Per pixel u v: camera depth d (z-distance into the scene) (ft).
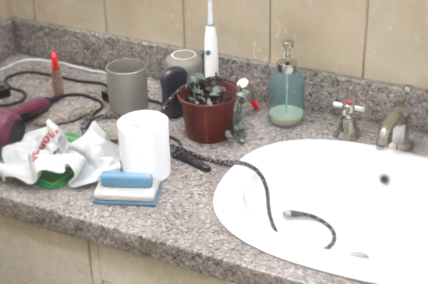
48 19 6.391
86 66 6.343
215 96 5.306
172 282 4.517
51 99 5.723
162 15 5.899
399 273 3.991
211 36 5.398
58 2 6.271
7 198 4.716
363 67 5.384
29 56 6.537
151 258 4.400
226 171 4.930
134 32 6.077
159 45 5.958
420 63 5.185
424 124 5.289
